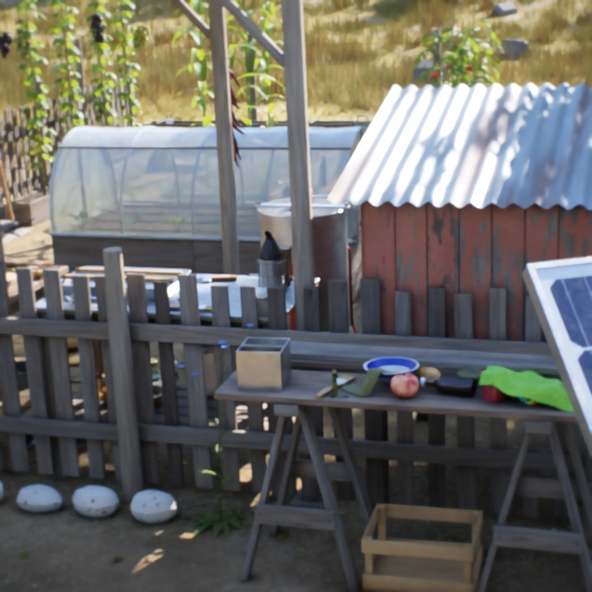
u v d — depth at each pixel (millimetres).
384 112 5464
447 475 5327
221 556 4712
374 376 4193
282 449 5026
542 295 2264
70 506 5192
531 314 4603
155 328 5037
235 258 6460
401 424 4876
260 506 4404
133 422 5105
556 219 4509
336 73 18710
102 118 12265
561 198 4452
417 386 4157
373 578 4396
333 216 5835
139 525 4994
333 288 4798
